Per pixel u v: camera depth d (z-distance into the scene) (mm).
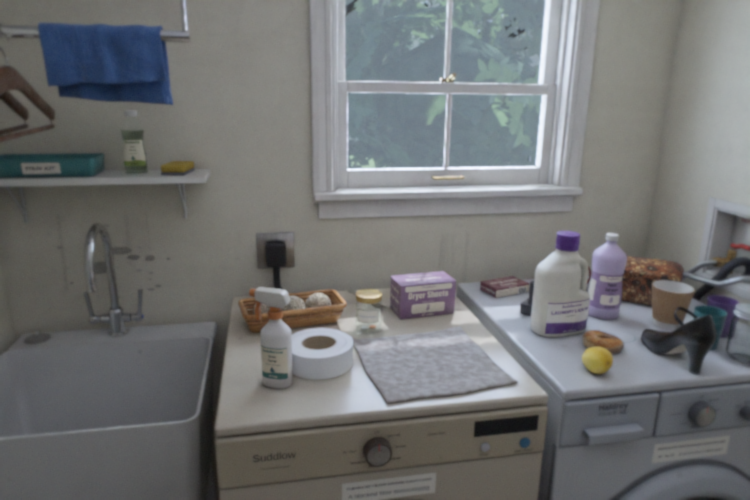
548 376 1278
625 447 1284
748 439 1352
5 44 1498
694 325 1259
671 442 1307
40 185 1471
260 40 1618
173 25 1564
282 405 1146
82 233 1666
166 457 1280
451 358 1348
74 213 1647
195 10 1564
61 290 1699
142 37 1203
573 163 1899
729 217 1744
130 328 1735
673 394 1262
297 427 1104
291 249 1797
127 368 1661
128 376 1667
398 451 1159
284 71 1653
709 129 1743
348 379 1252
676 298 1491
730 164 1670
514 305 1681
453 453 1188
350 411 1129
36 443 1208
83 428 1674
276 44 1629
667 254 1948
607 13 1795
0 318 1619
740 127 1629
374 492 1182
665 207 1948
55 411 1647
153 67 1226
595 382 1246
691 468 1317
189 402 1721
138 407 1693
